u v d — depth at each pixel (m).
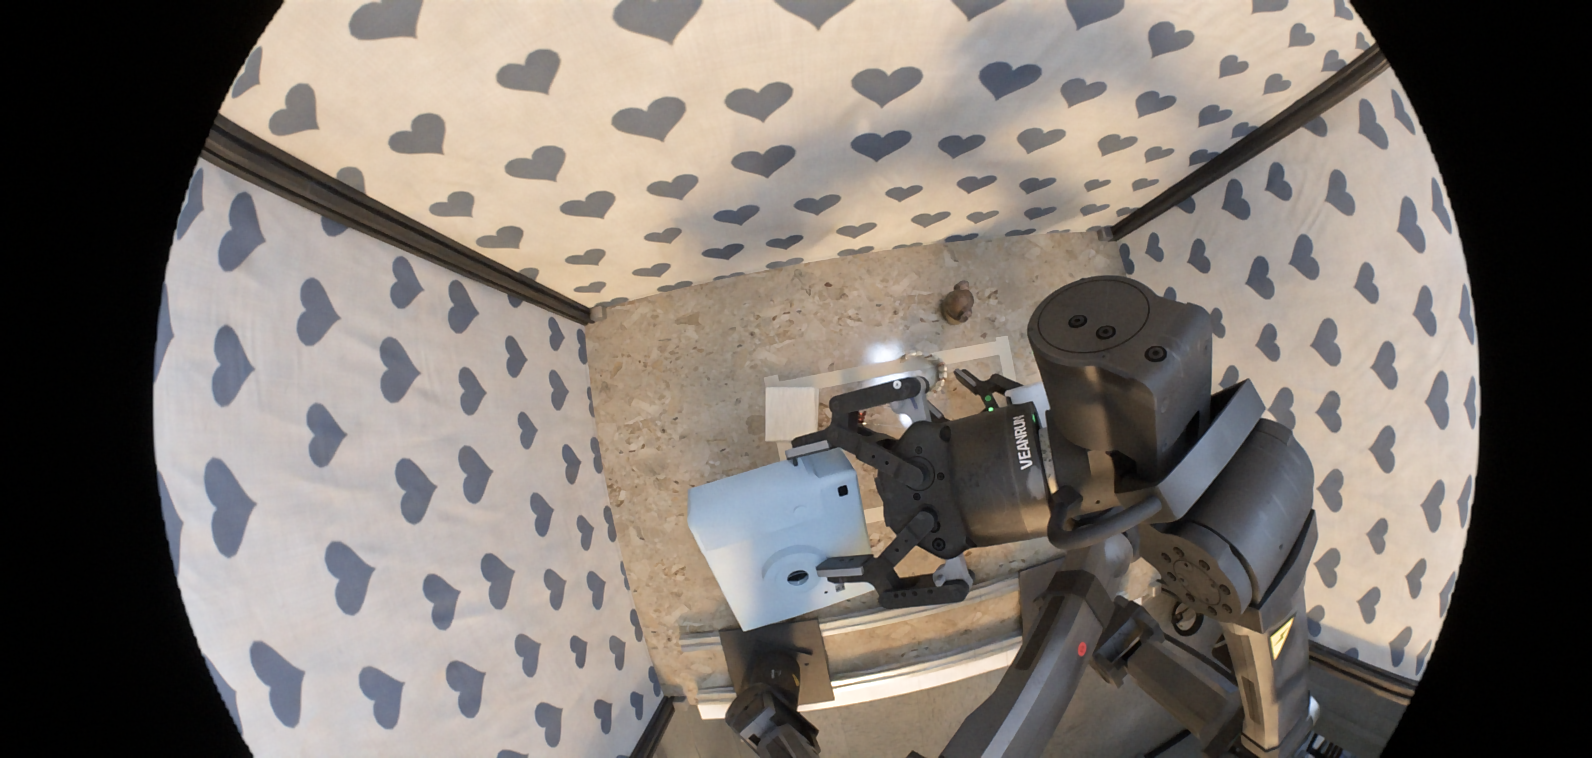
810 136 0.297
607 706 0.405
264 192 0.079
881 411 0.571
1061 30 0.184
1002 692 0.216
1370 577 0.149
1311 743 0.878
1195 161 0.336
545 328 0.469
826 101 0.257
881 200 0.426
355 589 0.153
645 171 0.295
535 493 0.399
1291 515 0.095
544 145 0.225
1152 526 0.139
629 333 0.575
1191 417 0.133
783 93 0.242
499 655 0.274
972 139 0.322
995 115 0.286
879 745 1.422
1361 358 0.184
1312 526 0.096
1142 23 0.158
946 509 0.237
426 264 0.267
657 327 0.575
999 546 0.563
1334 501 0.228
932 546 0.242
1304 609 0.103
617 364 0.573
